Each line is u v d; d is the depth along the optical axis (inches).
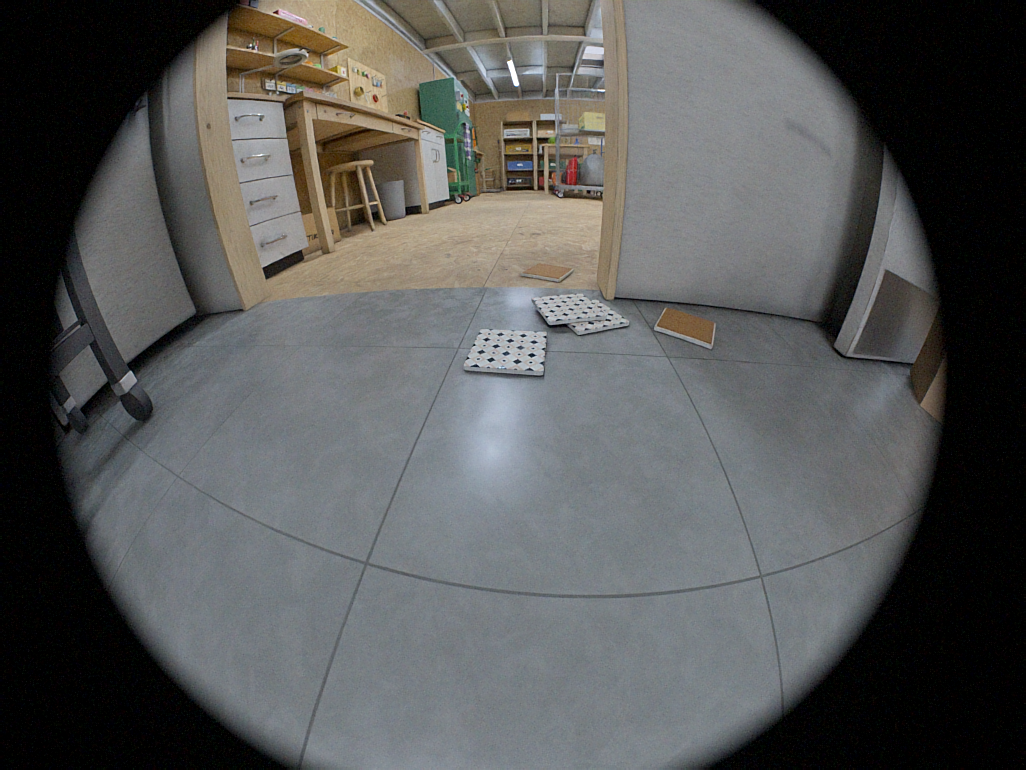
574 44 113.21
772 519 6.72
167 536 6.28
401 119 61.89
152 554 5.41
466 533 7.95
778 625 4.04
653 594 5.91
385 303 23.13
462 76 161.30
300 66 41.47
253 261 26.67
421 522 8.25
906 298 8.93
